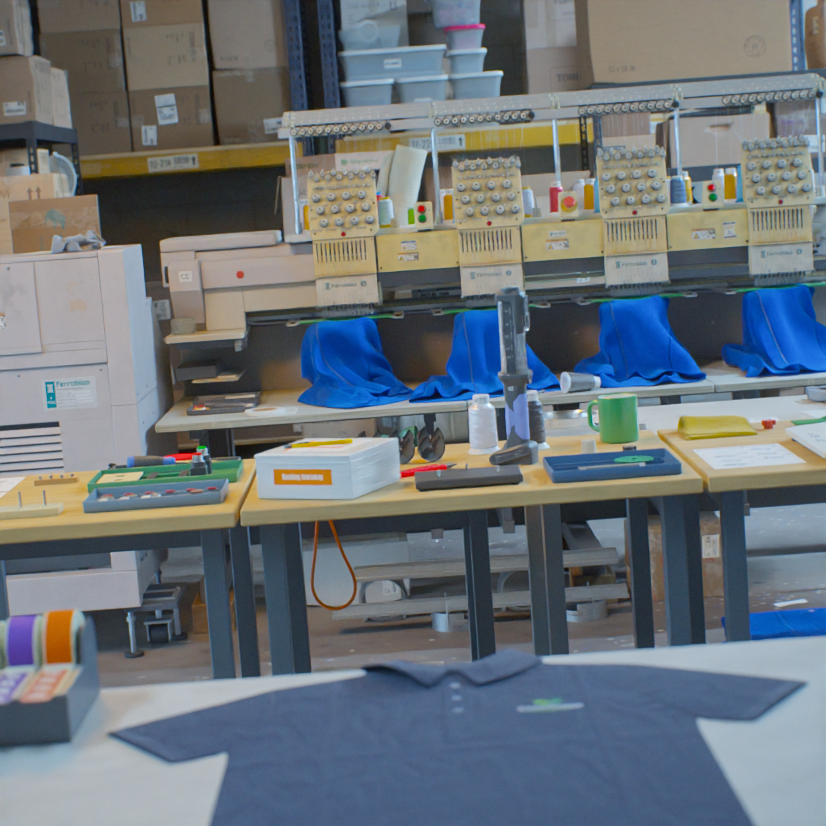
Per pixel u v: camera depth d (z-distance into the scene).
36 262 5.787
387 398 6.218
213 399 6.432
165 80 9.997
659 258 6.391
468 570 4.679
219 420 5.990
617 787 1.766
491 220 6.372
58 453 5.882
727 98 6.427
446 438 10.372
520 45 11.146
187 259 6.557
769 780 1.768
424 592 6.693
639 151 6.416
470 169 6.414
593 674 2.165
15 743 2.055
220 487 3.612
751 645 2.260
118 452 5.865
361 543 6.603
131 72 9.992
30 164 8.529
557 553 4.085
